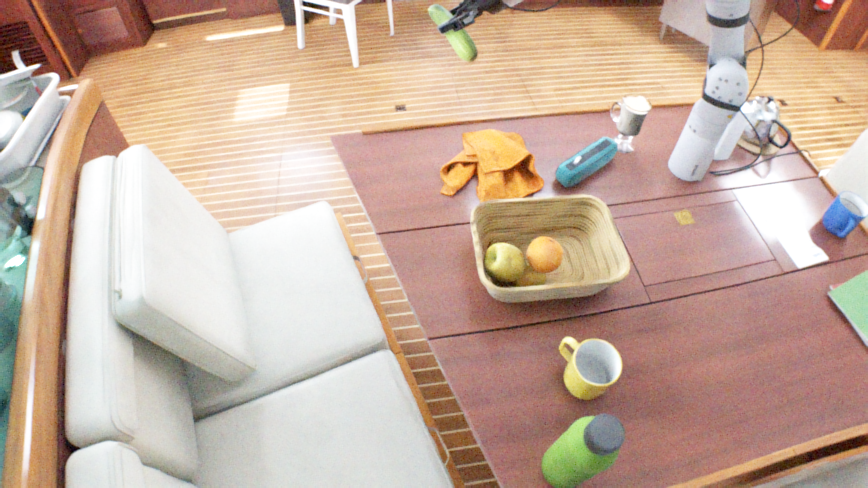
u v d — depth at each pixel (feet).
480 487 4.213
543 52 9.312
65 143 3.222
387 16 10.532
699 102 3.204
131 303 2.489
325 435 3.293
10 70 9.056
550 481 2.217
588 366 2.645
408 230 3.450
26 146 3.128
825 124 7.706
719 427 2.360
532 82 8.604
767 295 2.906
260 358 3.709
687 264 3.126
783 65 9.093
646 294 2.990
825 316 2.751
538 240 2.902
